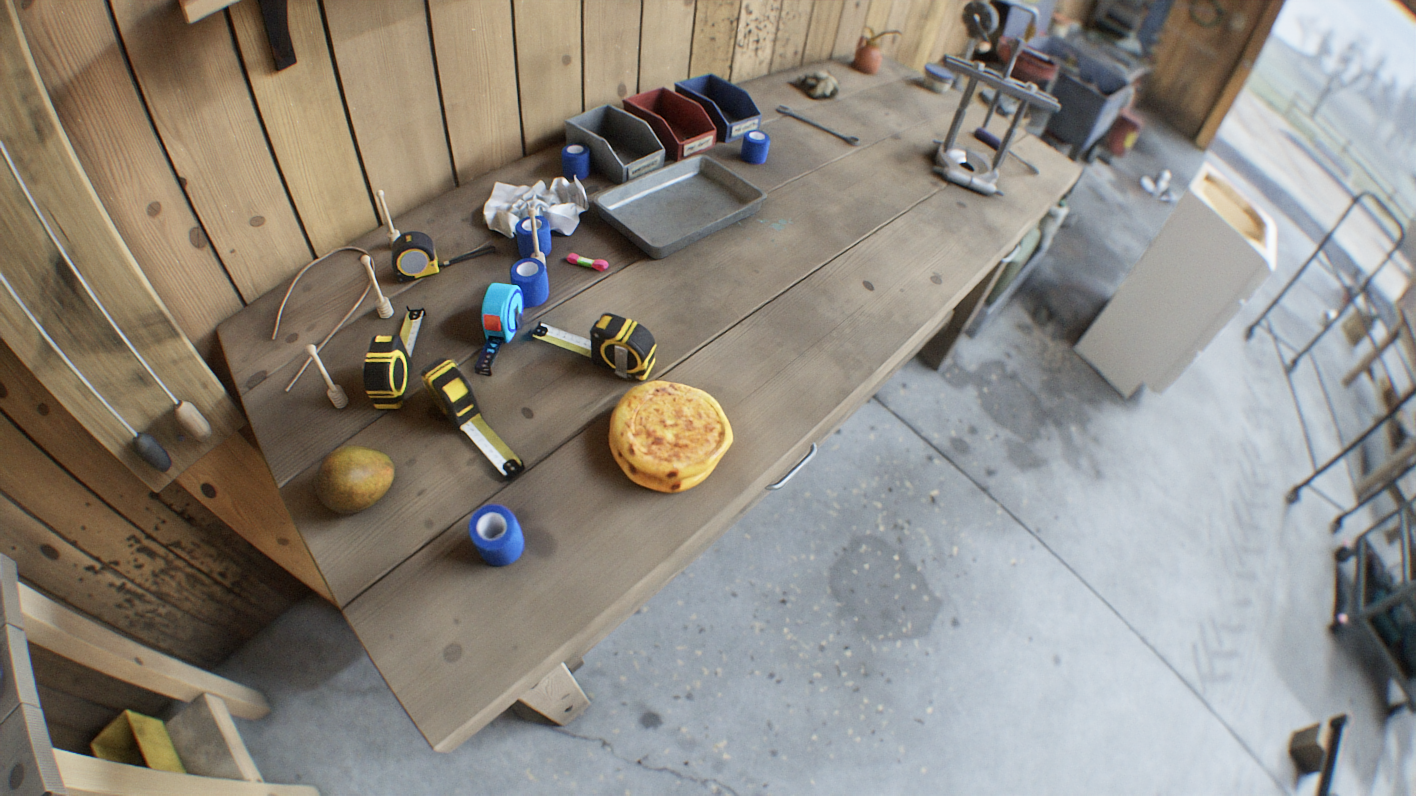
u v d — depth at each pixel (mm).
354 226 831
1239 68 3513
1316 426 2139
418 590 553
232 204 633
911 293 876
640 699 1288
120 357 489
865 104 1273
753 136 1025
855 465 1707
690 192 959
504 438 665
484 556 560
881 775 1215
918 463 1731
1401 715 1129
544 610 559
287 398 663
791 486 1649
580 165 938
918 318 845
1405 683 1048
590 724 1242
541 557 590
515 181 950
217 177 587
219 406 662
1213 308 1520
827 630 1422
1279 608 1495
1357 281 2996
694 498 646
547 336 744
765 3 1124
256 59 522
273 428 636
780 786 1193
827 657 1382
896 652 1398
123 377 505
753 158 1028
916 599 1484
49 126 272
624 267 847
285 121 619
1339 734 996
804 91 1271
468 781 1127
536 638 542
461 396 623
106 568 732
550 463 653
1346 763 1072
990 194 1082
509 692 511
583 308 789
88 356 447
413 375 702
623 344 678
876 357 790
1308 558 1634
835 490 1654
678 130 1083
